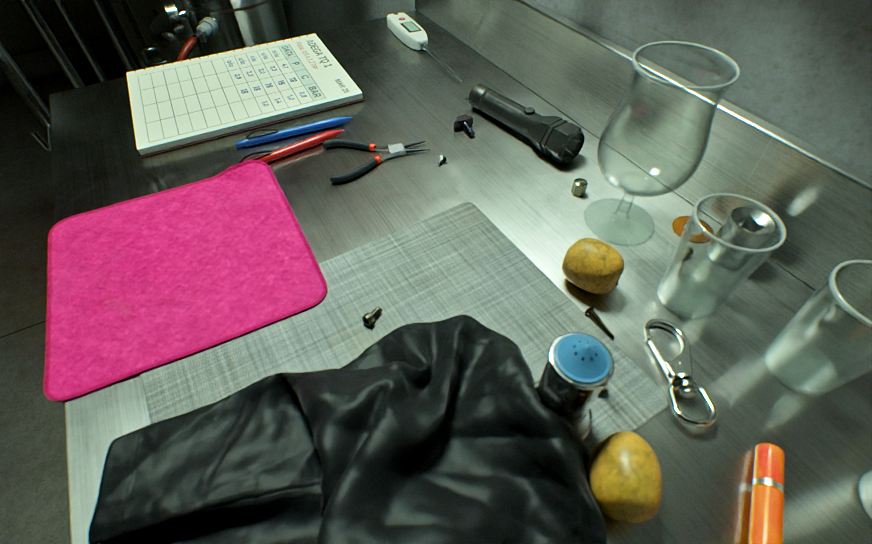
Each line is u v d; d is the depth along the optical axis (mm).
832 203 361
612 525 283
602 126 538
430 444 305
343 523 245
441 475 294
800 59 356
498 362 328
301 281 408
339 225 459
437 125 574
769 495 279
